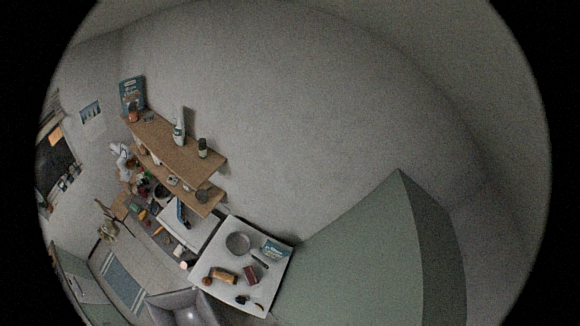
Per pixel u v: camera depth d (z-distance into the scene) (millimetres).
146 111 644
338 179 561
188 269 817
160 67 452
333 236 635
